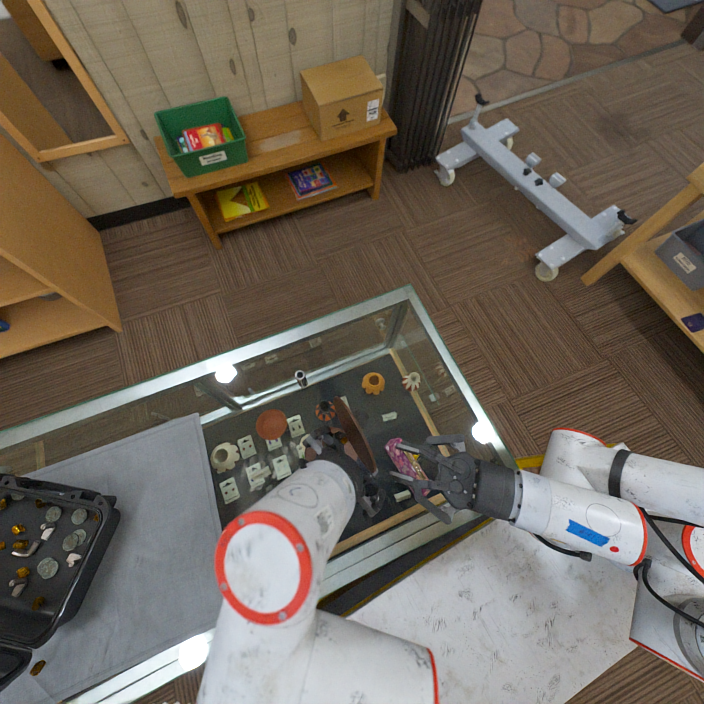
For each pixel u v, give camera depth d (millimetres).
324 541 276
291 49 1703
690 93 2614
